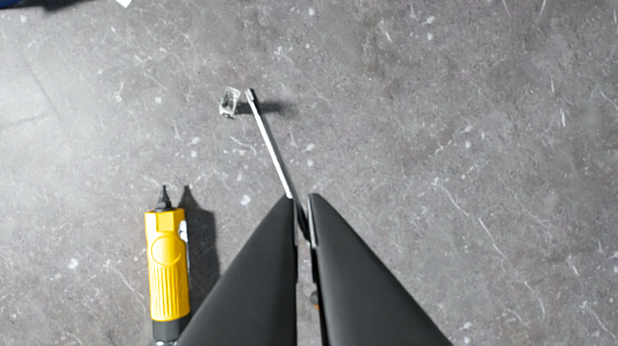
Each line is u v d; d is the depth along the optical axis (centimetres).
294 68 45.5
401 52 45.7
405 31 45.5
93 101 45.1
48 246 46.2
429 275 47.7
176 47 44.9
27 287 46.4
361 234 47.1
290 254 13.0
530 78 46.3
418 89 46.0
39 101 44.9
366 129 46.2
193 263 46.8
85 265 46.4
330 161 46.3
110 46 44.7
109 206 46.0
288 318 10.0
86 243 46.2
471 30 45.7
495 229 47.5
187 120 45.5
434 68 45.9
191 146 45.8
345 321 9.8
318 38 45.3
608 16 46.0
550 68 46.3
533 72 46.2
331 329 9.8
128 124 45.4
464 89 46.2
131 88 45.1
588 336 48.7
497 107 46.4
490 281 47.9
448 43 45.7
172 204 46.2
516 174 47.1
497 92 46.3
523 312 48.3
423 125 46.3
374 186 46.7
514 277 48.0
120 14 44.5
